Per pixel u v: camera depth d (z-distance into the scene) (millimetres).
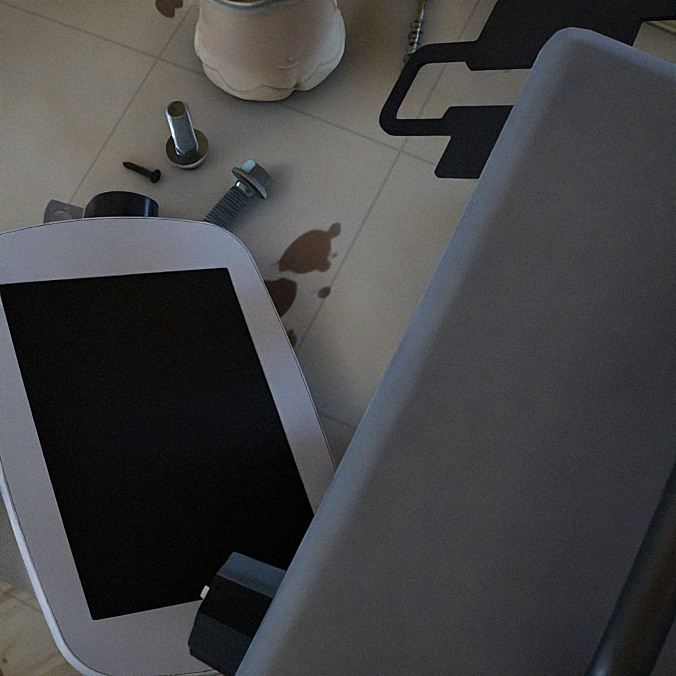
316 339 691
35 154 738
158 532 577
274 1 660
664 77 384
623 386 350
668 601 284
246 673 331
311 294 700
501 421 348
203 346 637
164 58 757
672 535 289
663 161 374
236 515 600
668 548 288
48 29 770
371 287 700
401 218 714
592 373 352
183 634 557
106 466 581
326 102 742
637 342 354
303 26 688
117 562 561
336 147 731
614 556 334
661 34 752
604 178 372
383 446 347
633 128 378
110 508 572
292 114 740
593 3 629
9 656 637
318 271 705
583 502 339
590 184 372
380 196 719
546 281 362
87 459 578
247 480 612
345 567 336
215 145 735
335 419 675
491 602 331
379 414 352
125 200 689
